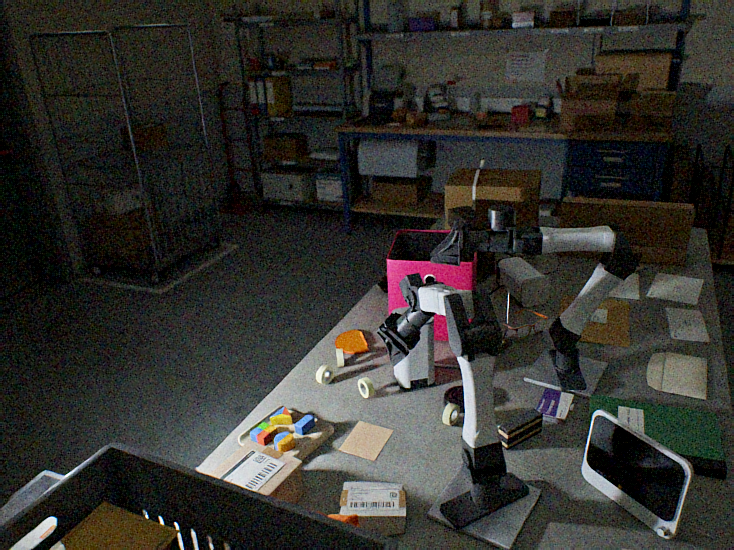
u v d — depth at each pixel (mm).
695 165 4583
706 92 4422
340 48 4975
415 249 2200
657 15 4338
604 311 2143
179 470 1110
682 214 2328
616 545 1253
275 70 5286
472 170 2937
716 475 1403
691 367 1799
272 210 5981
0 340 3862
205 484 1088
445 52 5043
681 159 4195
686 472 1198
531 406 1685
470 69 5016
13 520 1021
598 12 4499
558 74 4767
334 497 1417
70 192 4452
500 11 4759
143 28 4602
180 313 4071
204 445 2835
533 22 4478
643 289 2288
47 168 4370
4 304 4332
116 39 4716
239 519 1084
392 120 4987
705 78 4392
